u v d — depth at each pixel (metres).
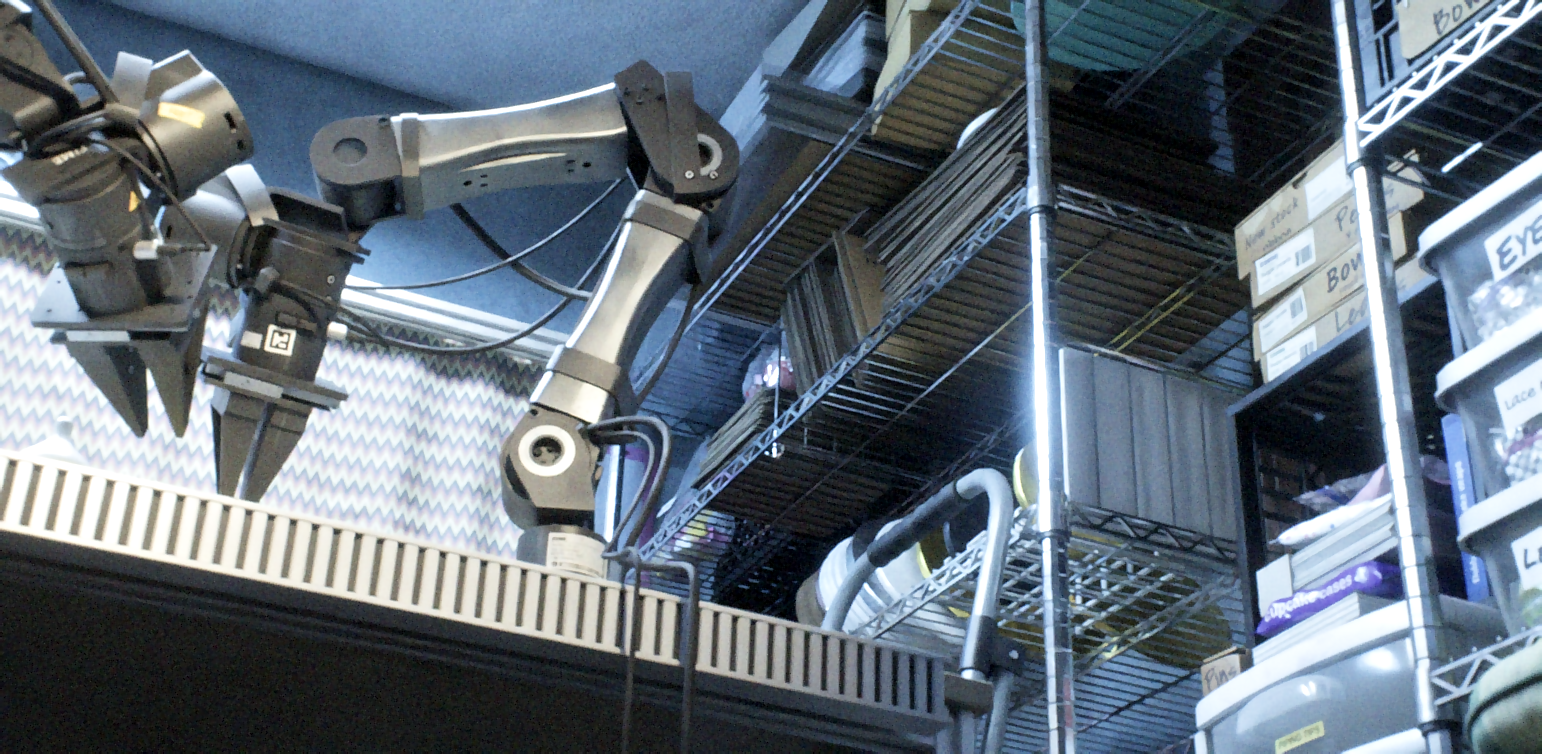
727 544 3.061
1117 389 2.135
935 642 2.375
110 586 1.125
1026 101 2.319
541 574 1.195
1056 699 1.883
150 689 1.358
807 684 1.244
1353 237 2.003
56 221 1.224
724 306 3.102
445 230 3.416
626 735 1.129
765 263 2.989
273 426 1.435
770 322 3.138
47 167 1.220
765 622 1.246
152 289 1.276
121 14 3.330
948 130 2.683
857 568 2.309
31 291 2.109
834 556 2.533
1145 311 2.404
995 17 2.599
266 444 1.435
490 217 3.466
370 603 1.138
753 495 2.887
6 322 2.078
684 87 1.507
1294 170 2.688
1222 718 1.855
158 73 1.266
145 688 1.357
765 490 2.871
